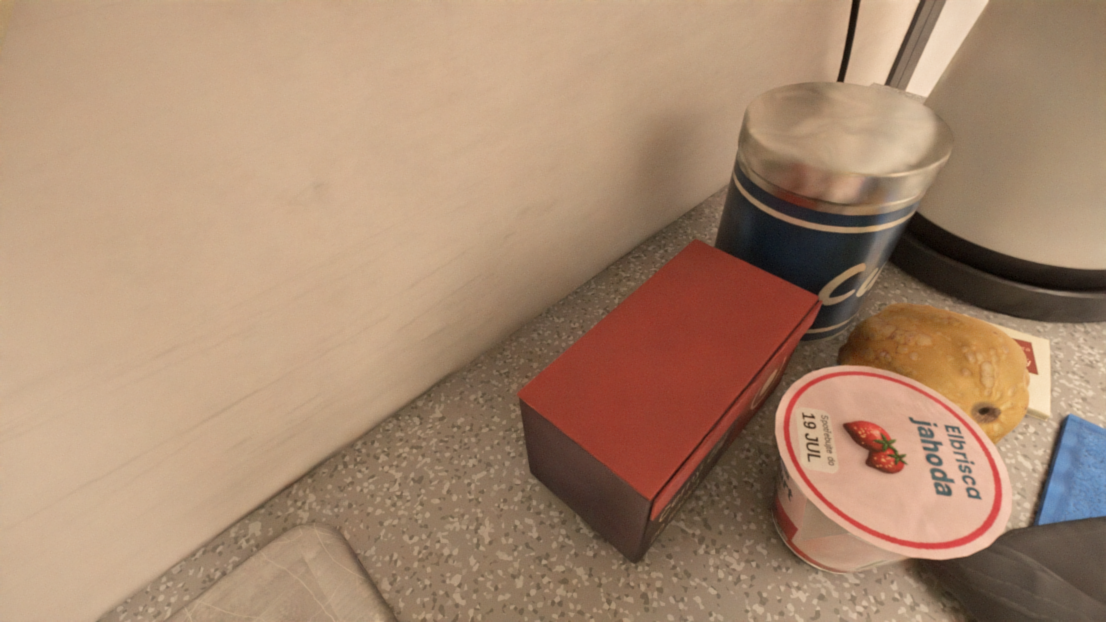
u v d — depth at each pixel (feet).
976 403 0.723
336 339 0.779
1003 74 0.900
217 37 0.491
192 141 0.521
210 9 0.477
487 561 0.764
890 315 0.837
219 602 0.732
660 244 1.229
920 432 0.632
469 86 0.705
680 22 0.931
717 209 1.310
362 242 0.720
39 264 0.490
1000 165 0.935
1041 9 0.836
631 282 1.147
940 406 0.655
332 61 0.571
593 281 1.155
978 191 0.977
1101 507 0.760
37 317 0.511
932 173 0.747
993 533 0.550
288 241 0.646
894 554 0.590
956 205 1.016
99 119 0.464
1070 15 0.801
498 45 0.702
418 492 0.842
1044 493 0.785
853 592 0.713
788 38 1.223
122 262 0.535
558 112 0.843
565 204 0.981
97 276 0.527
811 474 0.603
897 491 0.585
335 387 0.829
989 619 0.644
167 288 0.578
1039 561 0.708
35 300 0.502
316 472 0.874
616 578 0.740
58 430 0.579
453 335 0.961
